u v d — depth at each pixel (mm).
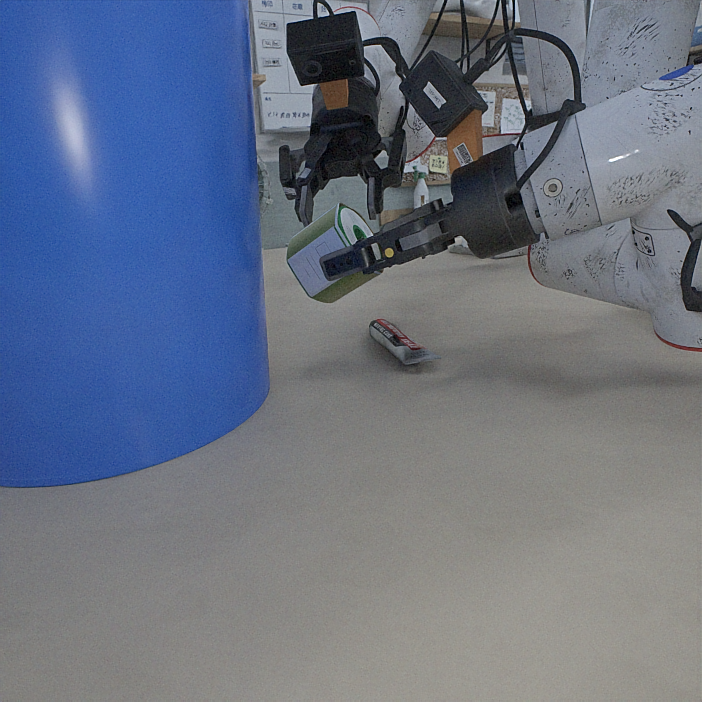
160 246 263
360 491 264
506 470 275
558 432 312
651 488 253
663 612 183
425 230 336
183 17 245
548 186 317
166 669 172
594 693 156
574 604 188
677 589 193
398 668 168
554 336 490
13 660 178
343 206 427
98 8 216
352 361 453
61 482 283
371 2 1967
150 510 258
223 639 182
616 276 382
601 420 323
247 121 312
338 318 597
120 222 247
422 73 328
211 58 266
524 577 202
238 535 236
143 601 201
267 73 1865
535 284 716
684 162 285
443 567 210
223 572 214
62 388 262
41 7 205
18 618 196
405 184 2245
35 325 247
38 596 206
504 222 341
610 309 571
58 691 166
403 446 306
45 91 215
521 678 162
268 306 674
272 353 486
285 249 1245
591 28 393
